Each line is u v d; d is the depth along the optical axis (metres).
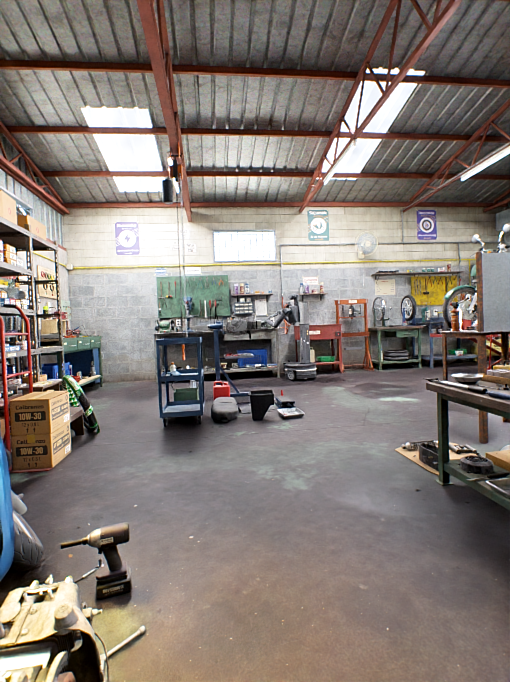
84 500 2.014
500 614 1.113
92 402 4.904
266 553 1.477
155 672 0.972
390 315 7.460
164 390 5.658
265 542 1.553
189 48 3.822
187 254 6.969
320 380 6.013
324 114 4.882
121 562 1.301
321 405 4.152
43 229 3.737
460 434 2.890
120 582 1.272
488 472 1.848
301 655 1.007
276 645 1.043
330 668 0.964
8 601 0.705
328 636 1.066
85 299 6.761
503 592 1.203
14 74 3.978
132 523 1.751
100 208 6.762
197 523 1.729
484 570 1.315
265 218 7.126
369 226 7.374
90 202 6.681
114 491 2.115
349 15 3.597
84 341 5.470
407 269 7.479
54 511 1.899
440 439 2.034
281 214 7.170
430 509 1.764
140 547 1.552
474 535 1.533
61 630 0.634
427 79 4.332
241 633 1.090
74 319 6.749
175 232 6.932
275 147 5.493
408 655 0.991
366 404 4.104
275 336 6.524
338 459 2.475
